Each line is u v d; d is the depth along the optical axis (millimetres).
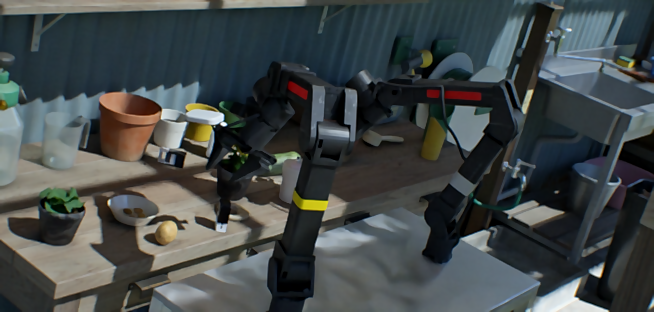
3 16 2191
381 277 2141
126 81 2551
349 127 1779
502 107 2117
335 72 3244
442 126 3051
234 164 2342
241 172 2058
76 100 2456
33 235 1981
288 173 2390
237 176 2058
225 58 2820
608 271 4223
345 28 3191
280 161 2542
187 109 2624
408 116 3713
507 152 4272
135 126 2363
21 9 1962
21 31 2246
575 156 5187
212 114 2551
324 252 2184
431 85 2171
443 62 3569
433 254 2276
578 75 4501
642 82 4638
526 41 4213
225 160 2341
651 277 1244
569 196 4676
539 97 4557
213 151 2012
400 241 2333
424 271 2218
